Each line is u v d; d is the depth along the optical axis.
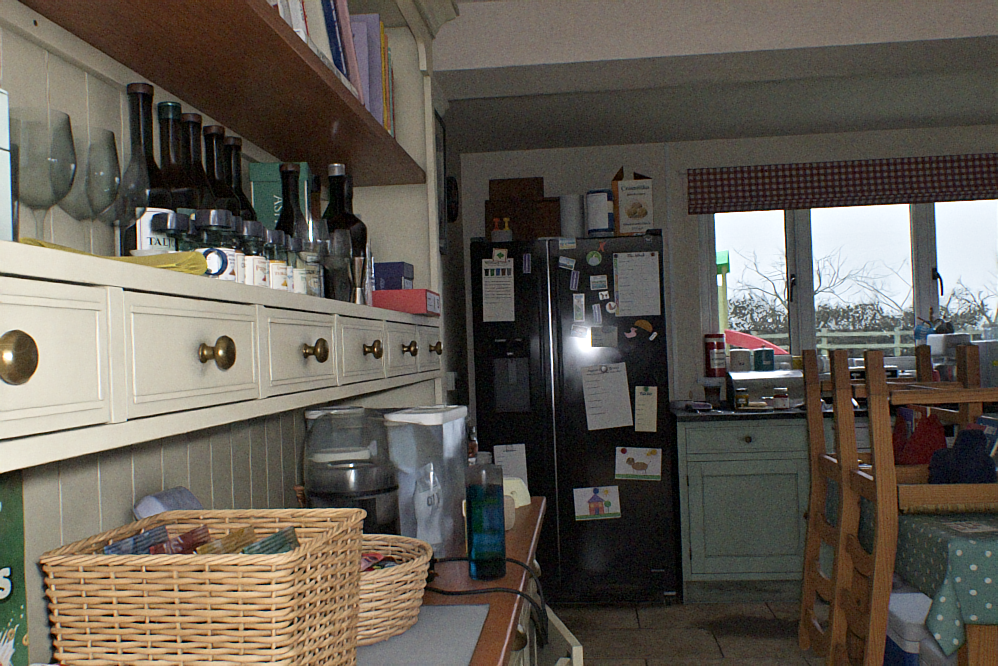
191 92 1.470
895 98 4.439
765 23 2.689
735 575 4.561
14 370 0.545
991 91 4.375
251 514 1.106
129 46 1.245
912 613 3.098
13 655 0.915
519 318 4.556
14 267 0.591
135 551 0.992
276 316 1.095
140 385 0.755
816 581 3.306
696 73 2.897
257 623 0.859
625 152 5.245
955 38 2.646
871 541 2.921
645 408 4.498
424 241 2.344
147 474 1.382
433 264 2.318
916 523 2.530
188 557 0.863
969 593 2.295
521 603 1.427
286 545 0.984
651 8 2.718
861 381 3.407
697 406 4.765
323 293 1.912
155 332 0.785
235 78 1.405
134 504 1.340
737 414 4.549
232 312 0.959
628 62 2.758
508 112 4.433
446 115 4.446
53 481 1.139
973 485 2.616
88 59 1.223
